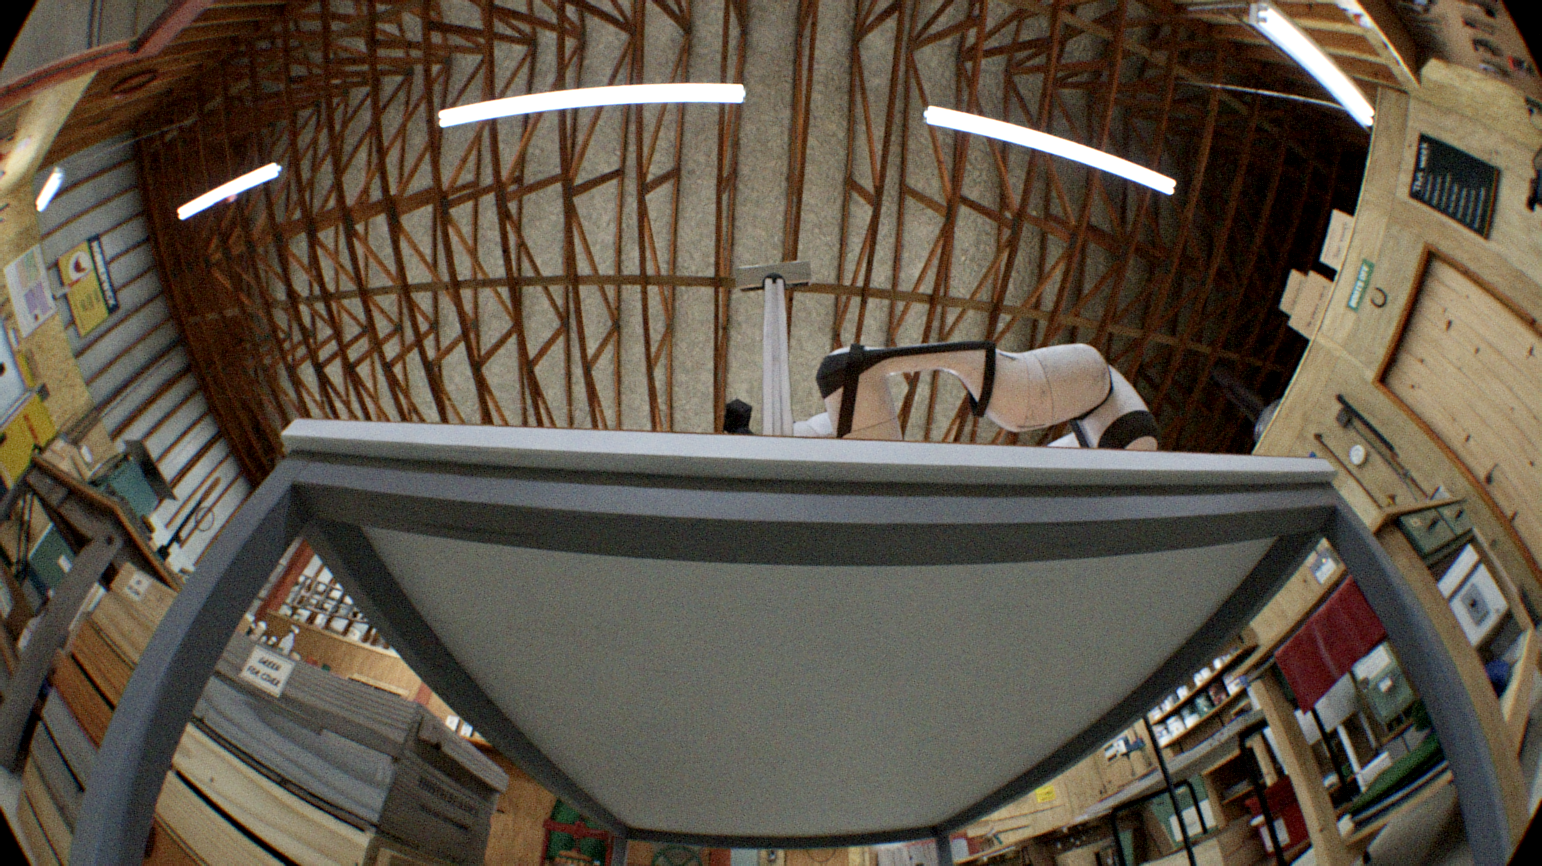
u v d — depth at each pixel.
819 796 0.632
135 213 2.227
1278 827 0.614
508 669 0.375
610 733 0.460
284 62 2.138
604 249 4.895
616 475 0.228
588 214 4.780
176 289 3.238
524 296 5.030
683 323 5.203
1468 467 0.803
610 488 0.220
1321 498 0.227
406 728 0.422
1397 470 1.387
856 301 5.169
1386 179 1.157
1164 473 0.234
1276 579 0.279
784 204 4.825
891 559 0.224
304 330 3.880
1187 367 5.417
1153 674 0.423
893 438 0.661
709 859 2.067
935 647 0.336
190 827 0.180
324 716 0.398
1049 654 0.359
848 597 0.292
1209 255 4.882
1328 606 0.544
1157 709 3.291
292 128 2.586
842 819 0.778
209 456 4.318
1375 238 1.401
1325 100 1.695
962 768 0.572
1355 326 1.722
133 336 2.670
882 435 0.654
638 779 0.585
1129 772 3.519
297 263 3.589
